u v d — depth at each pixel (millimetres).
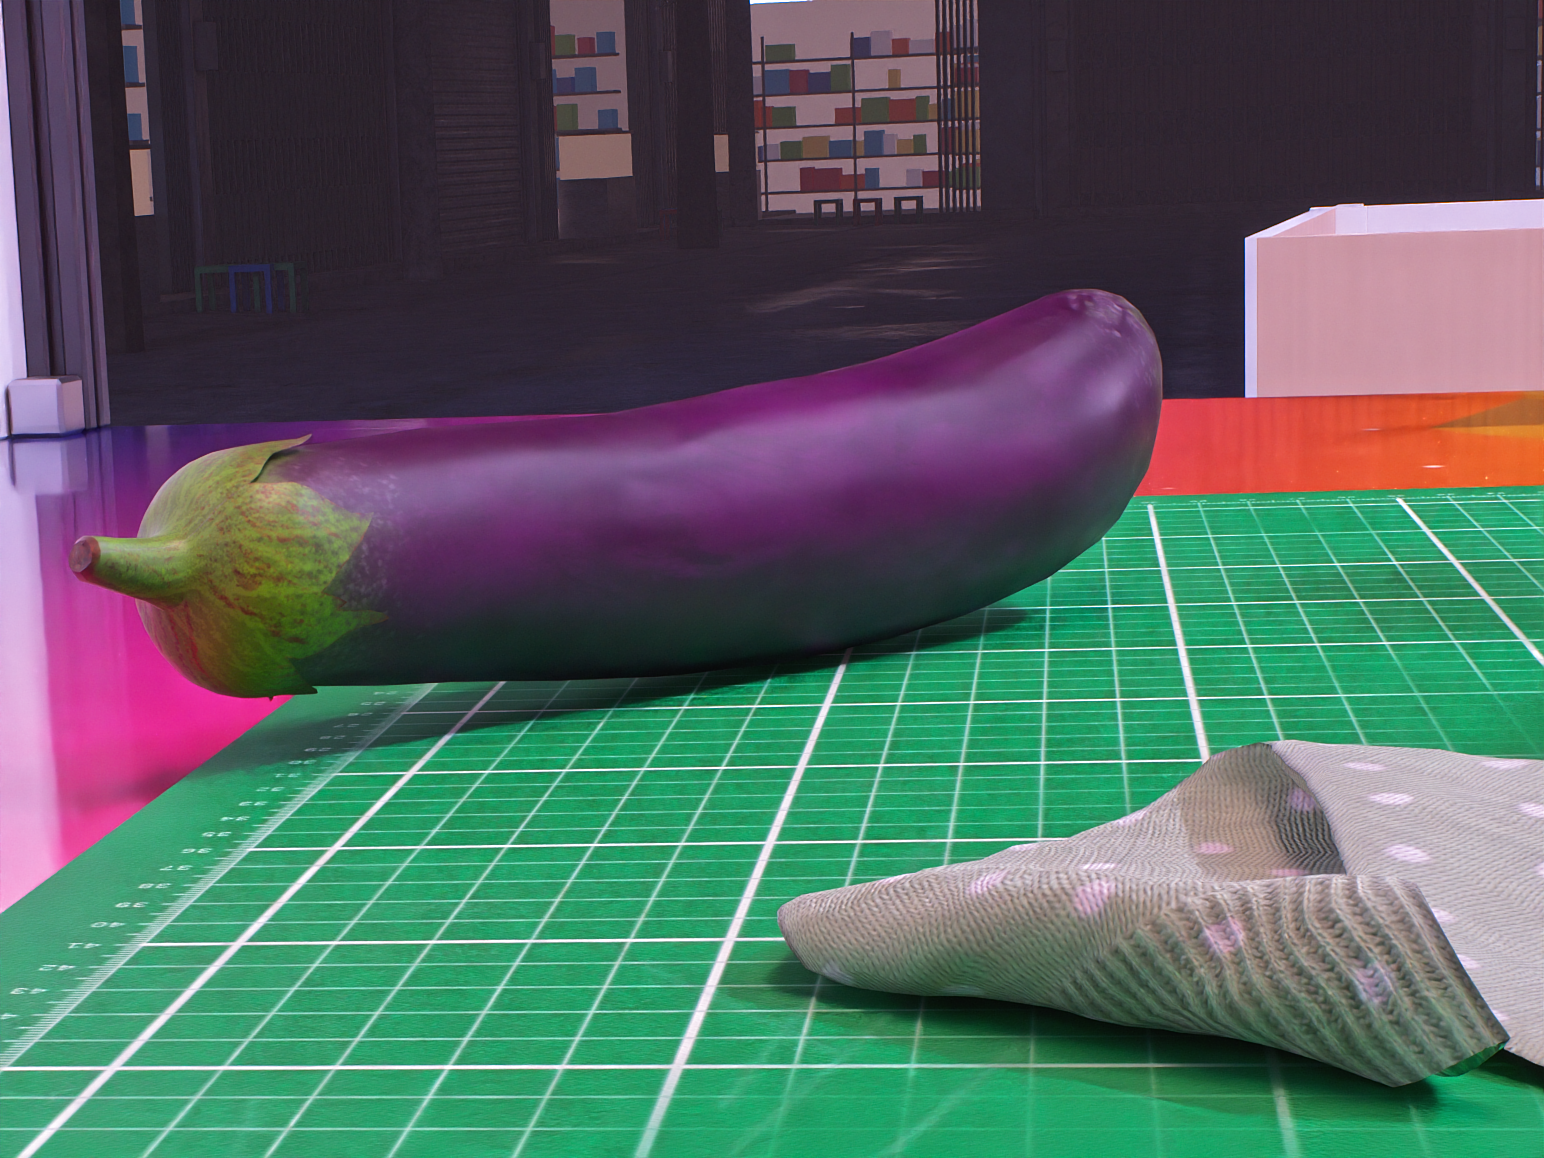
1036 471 547
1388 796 352
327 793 451
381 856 409
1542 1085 292
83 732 526
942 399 542
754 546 508
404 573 467
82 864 412
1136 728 472
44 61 1107
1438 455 855
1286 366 1932
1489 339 1900
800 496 514
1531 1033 296
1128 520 719
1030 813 417
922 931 320
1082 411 558
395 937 366
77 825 452
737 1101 298
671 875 391
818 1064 309
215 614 457
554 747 478
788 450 517
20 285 1124
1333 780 358
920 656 546
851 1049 313
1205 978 297
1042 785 434
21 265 1122
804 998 333
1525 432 905
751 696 514
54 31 1103
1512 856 340
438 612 473
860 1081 303
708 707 506
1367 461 847
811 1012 327
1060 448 551
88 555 449
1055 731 473
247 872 403
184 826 433
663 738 481
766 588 512
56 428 1109
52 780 486
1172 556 657
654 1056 314
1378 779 359
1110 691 504
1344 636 547
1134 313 587
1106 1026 317
